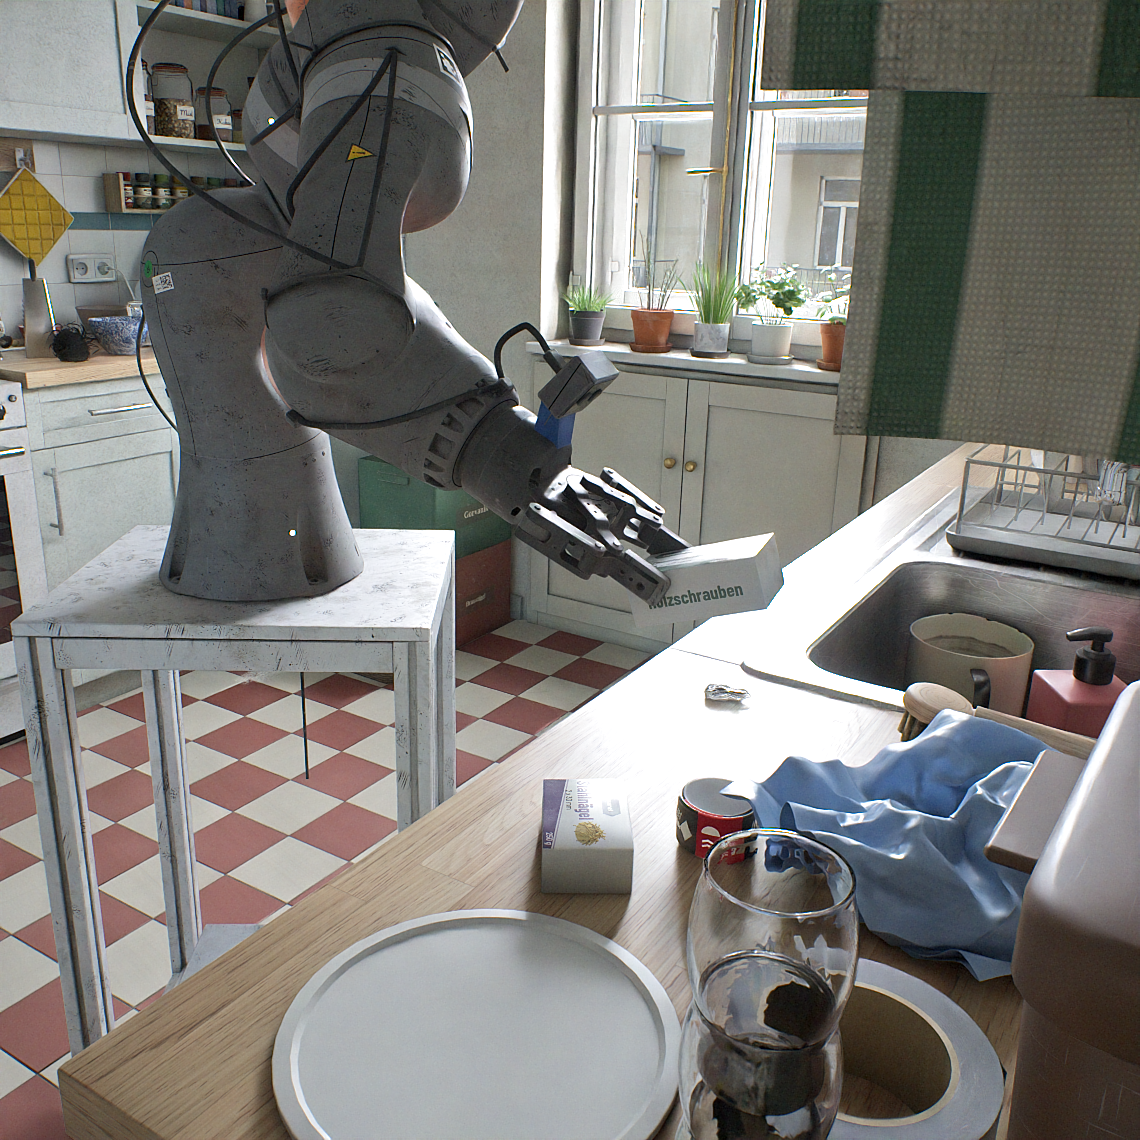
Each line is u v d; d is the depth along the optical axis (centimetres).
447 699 154.6
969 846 59.4
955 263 18.2
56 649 114.3
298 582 122.3
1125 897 26.6
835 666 104.9
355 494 351.9
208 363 114.7
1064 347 17.7
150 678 151.9
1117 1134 26.2
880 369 19.1
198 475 120.7
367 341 71.8
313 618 116.6
